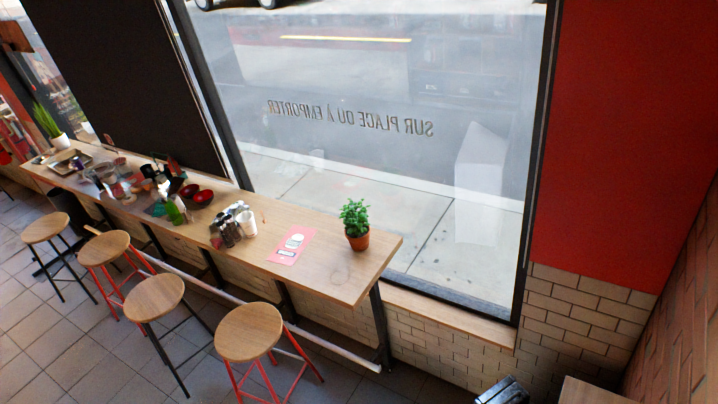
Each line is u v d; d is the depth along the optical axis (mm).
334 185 3959
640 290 1291
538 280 1496
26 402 2597
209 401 2428
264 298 2986
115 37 2125
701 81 889
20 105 3319
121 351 2808
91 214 4095
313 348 2605
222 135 2175
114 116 2672
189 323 2914
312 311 2677
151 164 2809
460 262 2971
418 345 2232
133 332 2925
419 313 1996
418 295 2080
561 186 1224
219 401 2419
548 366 1756
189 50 1900
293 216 2120
